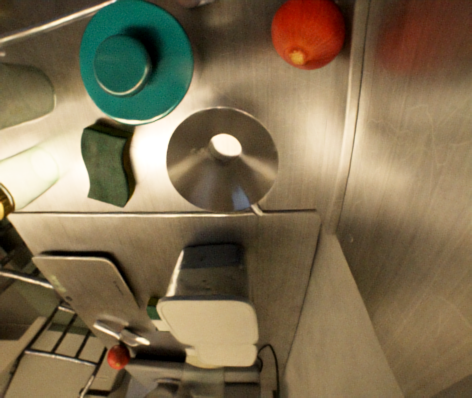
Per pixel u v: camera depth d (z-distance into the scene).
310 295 0.415
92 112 0.275
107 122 0.282
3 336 2.455
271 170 0.249
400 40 0.129
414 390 0.122
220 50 0.237
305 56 0.175
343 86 0.208
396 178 0.151
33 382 1.966
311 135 0.283
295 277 0.416
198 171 0.275
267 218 0.349
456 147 0.096
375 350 0.172
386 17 0.140
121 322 0.547
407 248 0.137
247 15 0.216
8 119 0.279
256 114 0.273
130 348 0.637
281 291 0.438
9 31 0.225
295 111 0.269
